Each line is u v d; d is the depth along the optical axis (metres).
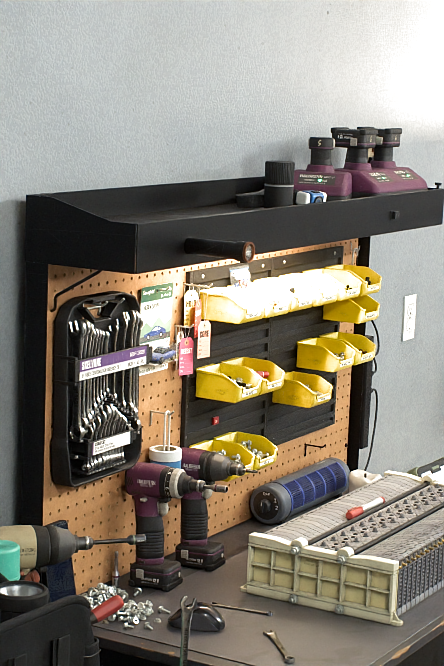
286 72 3.398
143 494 2.897
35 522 2.700
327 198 3.196
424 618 2.809
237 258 2.600
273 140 3.384
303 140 3.500
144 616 2.743
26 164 2.665
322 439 3.634
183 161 3.086
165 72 2.996
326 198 3.196
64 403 2.699
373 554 2.808
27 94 2.646
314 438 3.598
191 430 3.121
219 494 3.252
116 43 2.848
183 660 2.483
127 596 2.847
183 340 3.015
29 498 2.700
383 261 3.932
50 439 2.725
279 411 3.430
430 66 4.040
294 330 3.430
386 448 4.080
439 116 4.126
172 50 3.008
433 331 4.257
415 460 4.253
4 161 2.614
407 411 4.169
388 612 2.767
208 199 3.114
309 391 3.323
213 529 3.248
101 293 2.784
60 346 2.687
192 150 3.110
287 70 3.401
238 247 2.595
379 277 3.549
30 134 2.665
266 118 3.347
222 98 3.184
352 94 3.680
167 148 3.032
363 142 3.353
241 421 3.275
